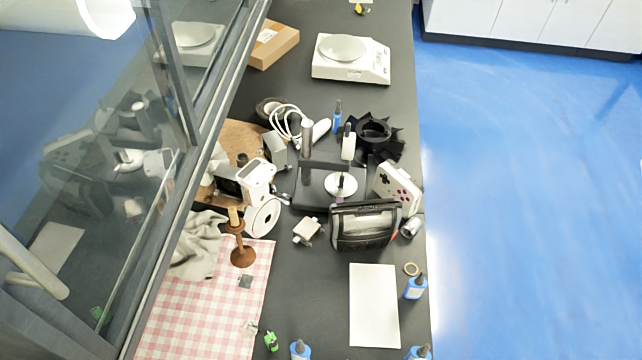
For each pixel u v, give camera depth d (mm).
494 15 2757
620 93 2705
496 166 2240
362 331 803
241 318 815
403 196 932
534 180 2181
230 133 1151
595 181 2189
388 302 844
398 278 882
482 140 2369
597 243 1934
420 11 3245
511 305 1723
